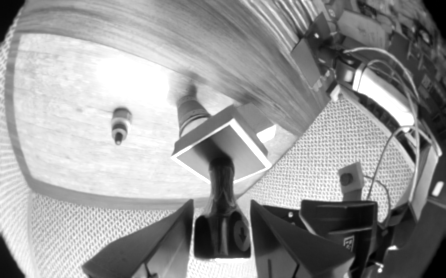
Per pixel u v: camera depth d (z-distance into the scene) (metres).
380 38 0.645
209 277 0.477
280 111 0.519
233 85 0.360
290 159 0.791
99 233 0.355
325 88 0.556
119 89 0.236
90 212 0.389
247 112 0.394
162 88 0.283
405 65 0.618
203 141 0.117
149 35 0.199
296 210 0.145
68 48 0.114
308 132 0.737
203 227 0.079
